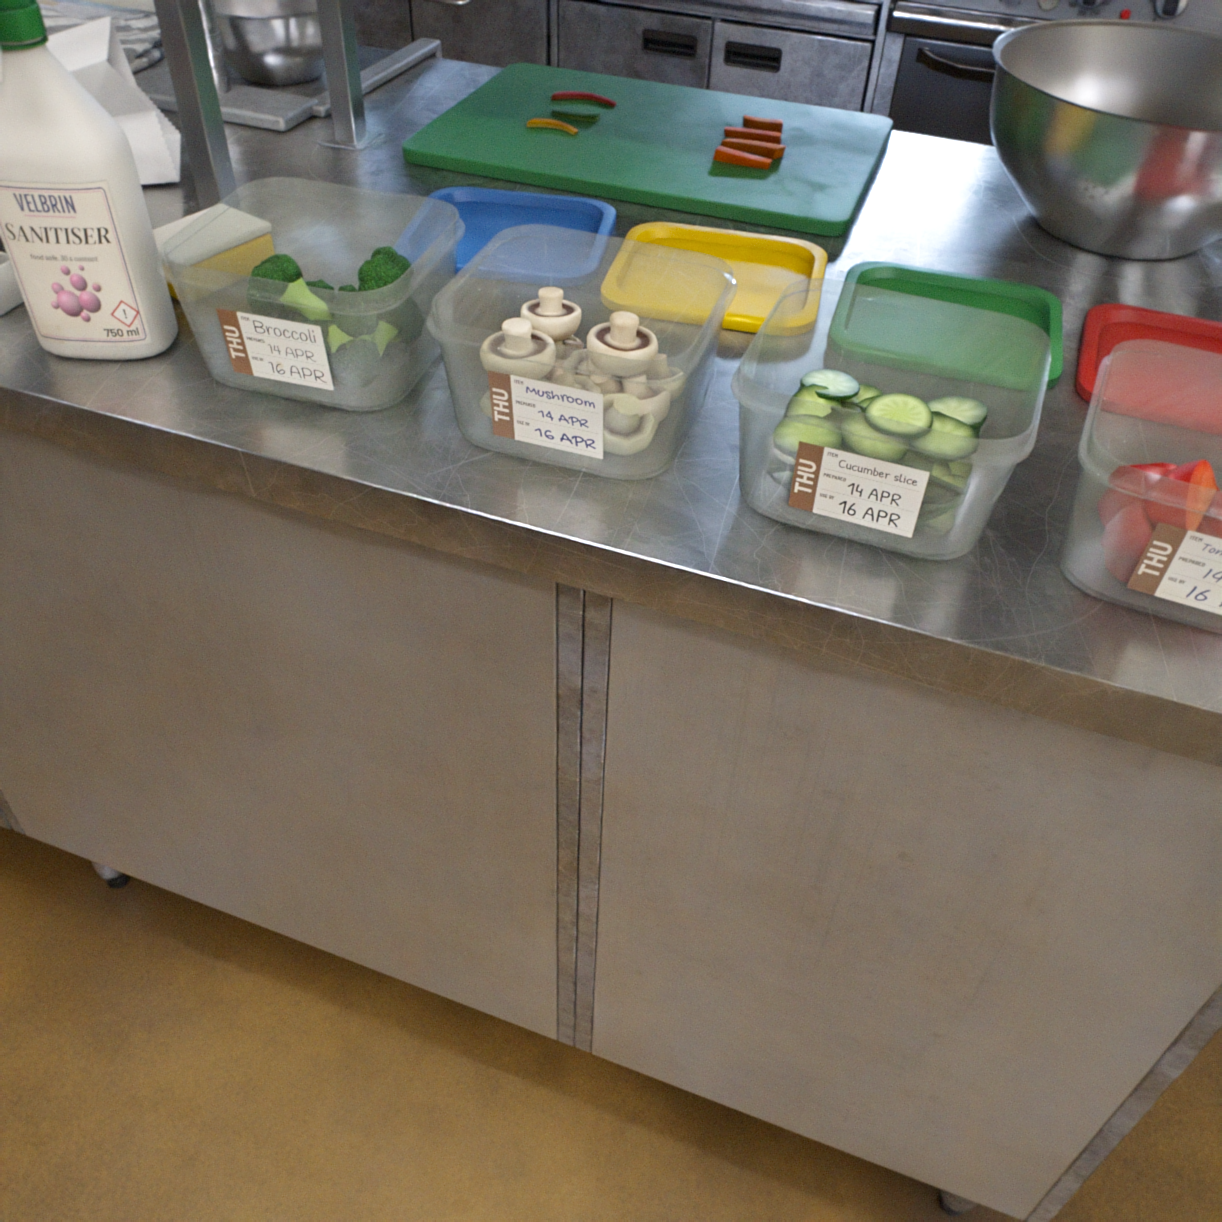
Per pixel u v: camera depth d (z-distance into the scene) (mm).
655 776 832
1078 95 1078
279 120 1121
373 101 1209
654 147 1096
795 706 729
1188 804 662
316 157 1086
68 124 685
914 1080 980
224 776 1078
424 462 715
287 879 1176
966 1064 933
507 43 2743
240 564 848
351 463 711
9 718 1167
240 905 1265
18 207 713
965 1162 1042
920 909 820
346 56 1054
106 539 891
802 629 643
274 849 1141
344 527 777
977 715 677
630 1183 1240
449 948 1143
